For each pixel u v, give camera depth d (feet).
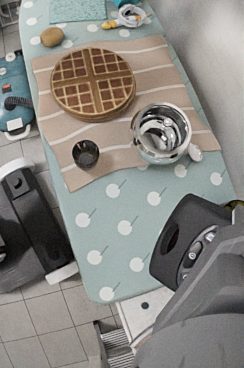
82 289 4.378
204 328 0.326
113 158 1.850
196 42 2.017
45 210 3.956
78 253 1.710
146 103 1.968
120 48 2.047
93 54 1.870
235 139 1.978
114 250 1.739
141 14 2.096
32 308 4.211
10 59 4.247
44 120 1.854
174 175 1.881
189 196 0.776
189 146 1.905
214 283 0.442
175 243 0.787
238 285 0.399
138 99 1.968
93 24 2.078
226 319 0.332
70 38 2.025
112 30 2.083
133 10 2.088
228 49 1.674
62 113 1.883
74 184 1.791
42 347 4.081
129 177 1.844
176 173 1.886
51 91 1.788
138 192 1.830
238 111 1.829
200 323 0.340
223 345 0.284
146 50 2.068
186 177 1.888
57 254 3.699
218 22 1.647
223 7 1.524
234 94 1.805
